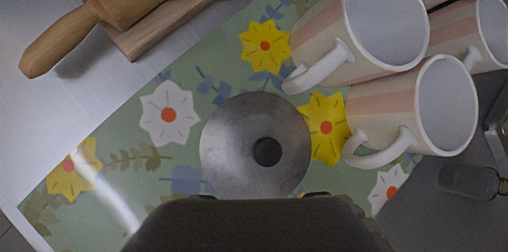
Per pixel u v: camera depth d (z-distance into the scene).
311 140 0.272
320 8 0.203
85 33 0.193
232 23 0.256
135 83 0.237
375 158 0.202
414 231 0.304
